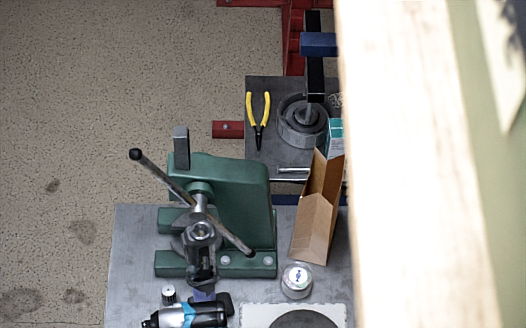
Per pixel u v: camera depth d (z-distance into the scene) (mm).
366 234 383
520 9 231
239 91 3281
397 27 453
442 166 405
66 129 3158
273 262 1822
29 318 2743
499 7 332
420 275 373
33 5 3498
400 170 403
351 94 427
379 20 456
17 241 2895
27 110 3201
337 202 1749
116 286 1830
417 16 458
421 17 458
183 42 3410
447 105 425
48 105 3217
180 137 1525
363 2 463
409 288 369
